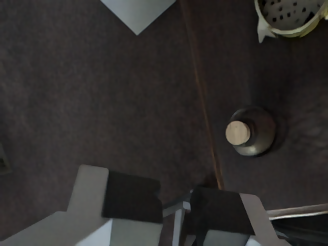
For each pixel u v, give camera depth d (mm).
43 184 1443
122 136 1221
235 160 314
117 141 1236
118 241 52
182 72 1059
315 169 292
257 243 56
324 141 281
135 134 1200
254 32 268
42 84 1252
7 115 1366
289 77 272
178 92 1088
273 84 278
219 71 288
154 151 1200
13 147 1421
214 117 305
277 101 282
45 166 1401
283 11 254
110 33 1090
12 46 1234
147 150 1208
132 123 1187
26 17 1170
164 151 1186
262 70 276
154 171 1231
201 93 306
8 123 1380
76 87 1208
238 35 272
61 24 1135
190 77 1056
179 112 1112
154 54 1067
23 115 1338
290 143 291
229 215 60
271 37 265
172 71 1068
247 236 58
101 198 50
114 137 1234
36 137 1358
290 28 257
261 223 61
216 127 308
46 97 1268
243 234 57
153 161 1217
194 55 294
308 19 252
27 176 1457
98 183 53
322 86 266
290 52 264
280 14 256
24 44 1213
